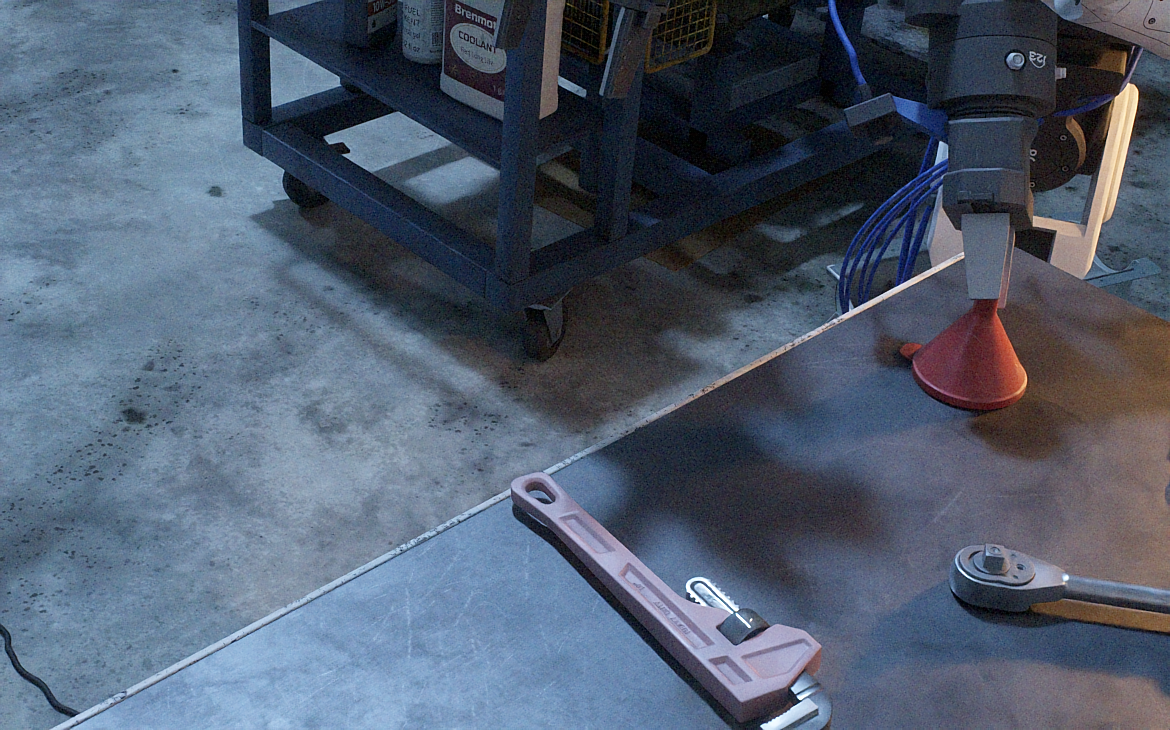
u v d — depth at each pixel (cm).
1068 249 177.2
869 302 139.5
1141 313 141.1
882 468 122.1
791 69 341.0
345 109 334.6
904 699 104.1
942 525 117.5
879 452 123.6
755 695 100.5
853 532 116.3
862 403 128.3
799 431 124.9
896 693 104.5
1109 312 140.9
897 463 122.7
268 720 99.1
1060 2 134.5
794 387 129.3
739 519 116.5
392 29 309.8
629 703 102.2
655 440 122.8
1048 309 140.6
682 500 117.7
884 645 107.7
